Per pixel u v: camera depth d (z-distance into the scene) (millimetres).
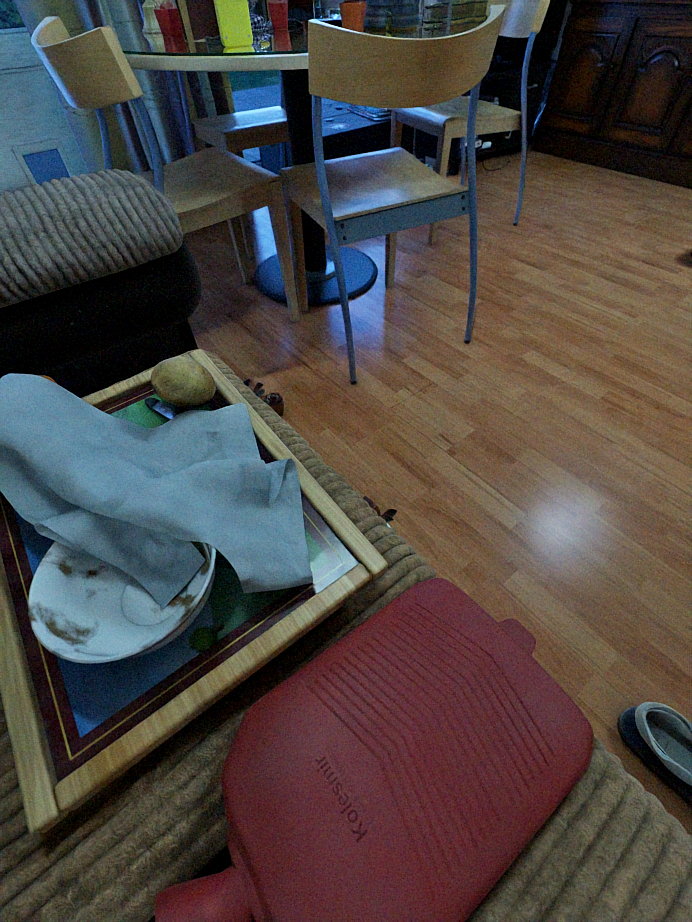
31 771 306
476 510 1023
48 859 306
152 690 345
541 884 293
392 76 863
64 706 340
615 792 325
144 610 381
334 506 437
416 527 996
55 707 340
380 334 1518
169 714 326
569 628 838
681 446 1138
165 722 322
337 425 1223
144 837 313
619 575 906
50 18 1062
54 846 309
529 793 300
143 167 2027
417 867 273
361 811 292
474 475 1092
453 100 1934
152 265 642
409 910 261
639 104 2360
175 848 316
